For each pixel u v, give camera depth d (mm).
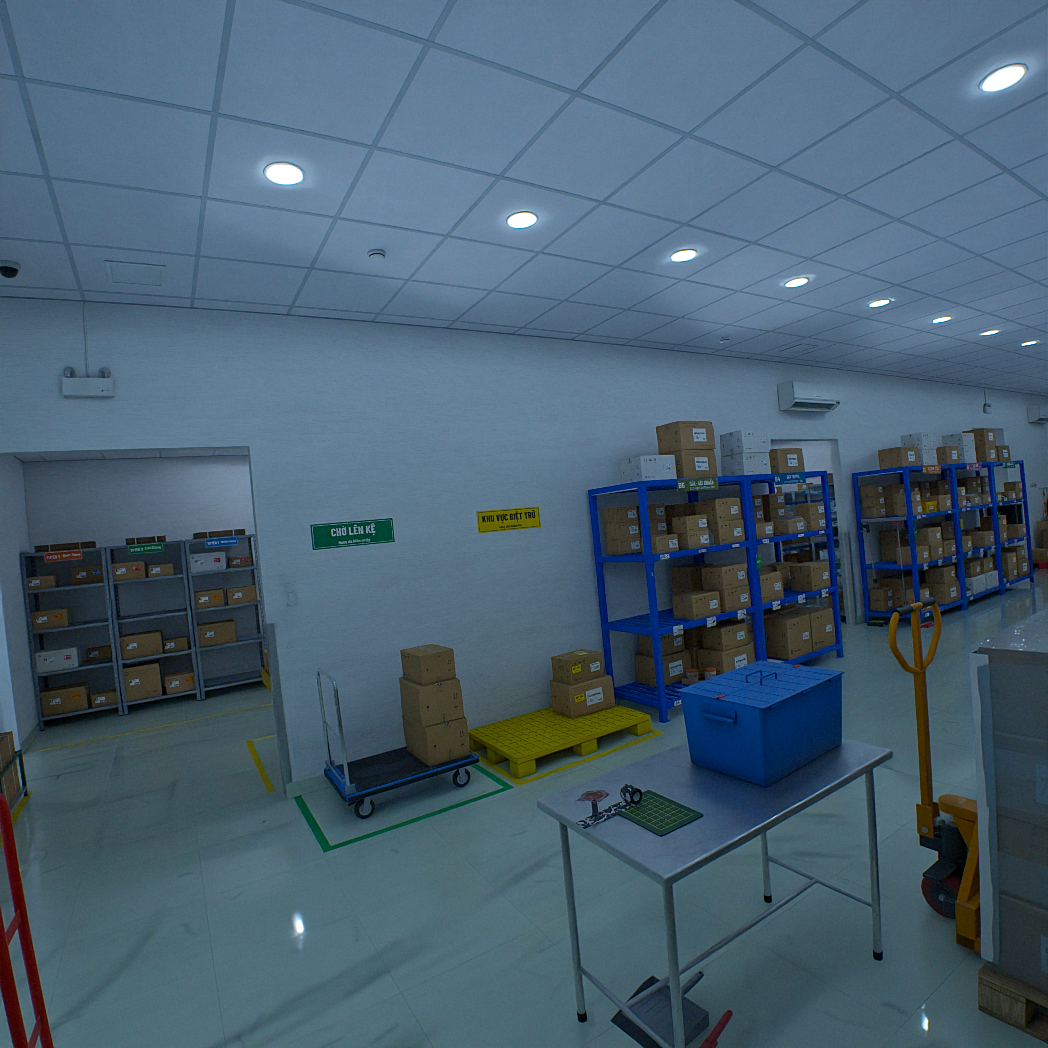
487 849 3116
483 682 4798
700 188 3011
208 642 7090
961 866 2184
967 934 1965
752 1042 1761
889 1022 1756
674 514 5699
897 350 6897
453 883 2827
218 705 6676
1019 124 2575
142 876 3074
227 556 7739
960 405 9575
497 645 4881
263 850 3289
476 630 4790
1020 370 8762
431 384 4695
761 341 6038
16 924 1279
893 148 2744
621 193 3001
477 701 4762
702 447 5346
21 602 6013
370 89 2102
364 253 3370
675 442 5272
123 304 3623
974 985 1841
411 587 4527
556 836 3183
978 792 1752
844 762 1966
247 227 2942
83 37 1693
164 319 3743
